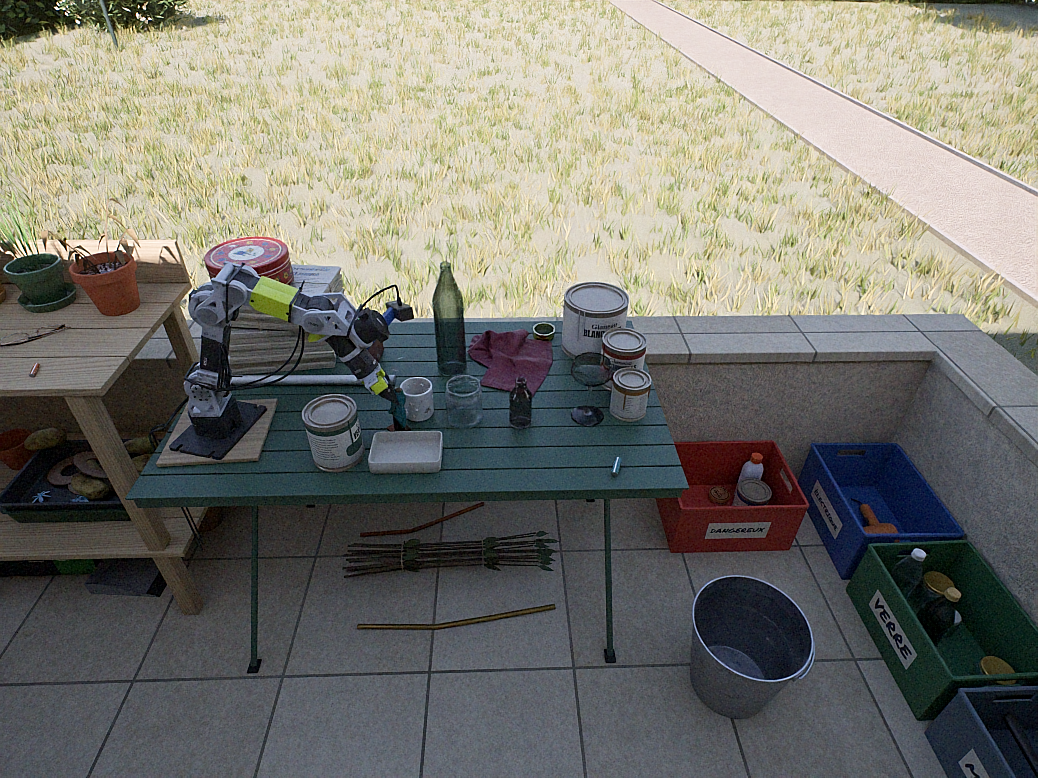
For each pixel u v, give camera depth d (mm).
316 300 1219
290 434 1403
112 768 1504
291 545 2044
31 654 1732
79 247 1414
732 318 2098
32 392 1318
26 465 1777
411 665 1721
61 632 1786
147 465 1318
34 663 1711
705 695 1613
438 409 1483
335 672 1702
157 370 1906
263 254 1499
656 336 2000
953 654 1755
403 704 1635
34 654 1732
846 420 2140
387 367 1617
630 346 1495
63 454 1879
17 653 1733
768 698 1525
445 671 1708
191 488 1267
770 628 1664
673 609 1872
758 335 2013
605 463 1341
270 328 1524
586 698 1654
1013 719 1496
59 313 1563
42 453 1833
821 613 1868
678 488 1287
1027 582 1643
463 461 1340
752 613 1688
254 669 1696
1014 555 1684
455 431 1418
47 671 1693
